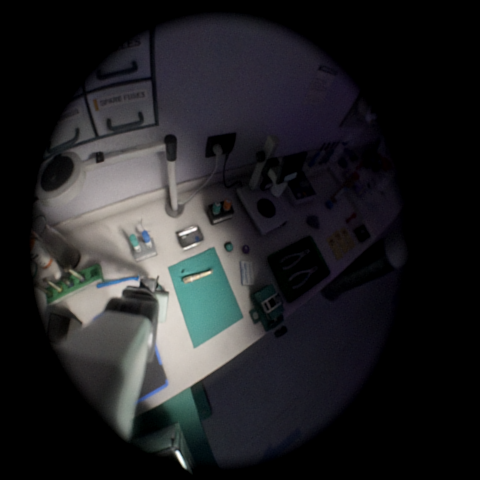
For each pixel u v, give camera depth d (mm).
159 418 485
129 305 220
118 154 426
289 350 1456
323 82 642
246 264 693
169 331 549
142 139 511
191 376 510
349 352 1543
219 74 465
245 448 1097
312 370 1419
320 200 949
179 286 609
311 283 721
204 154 685
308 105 728
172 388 486
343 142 1011
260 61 481
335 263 795
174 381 495
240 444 1105
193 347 545
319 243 822
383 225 1012
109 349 110
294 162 578
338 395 1358
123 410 82
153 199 714
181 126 543
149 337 206
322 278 728
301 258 761
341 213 948
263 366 1367
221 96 524
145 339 167
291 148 943
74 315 500
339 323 1648
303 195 869
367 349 1588
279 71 535
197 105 512
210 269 634
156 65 374
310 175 1004
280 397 1290
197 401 1172
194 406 520
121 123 308
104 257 595
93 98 247
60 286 487
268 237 773
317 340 1537
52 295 481
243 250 699
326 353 1502
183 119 527
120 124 308
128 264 604
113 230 641
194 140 611
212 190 814
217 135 635
